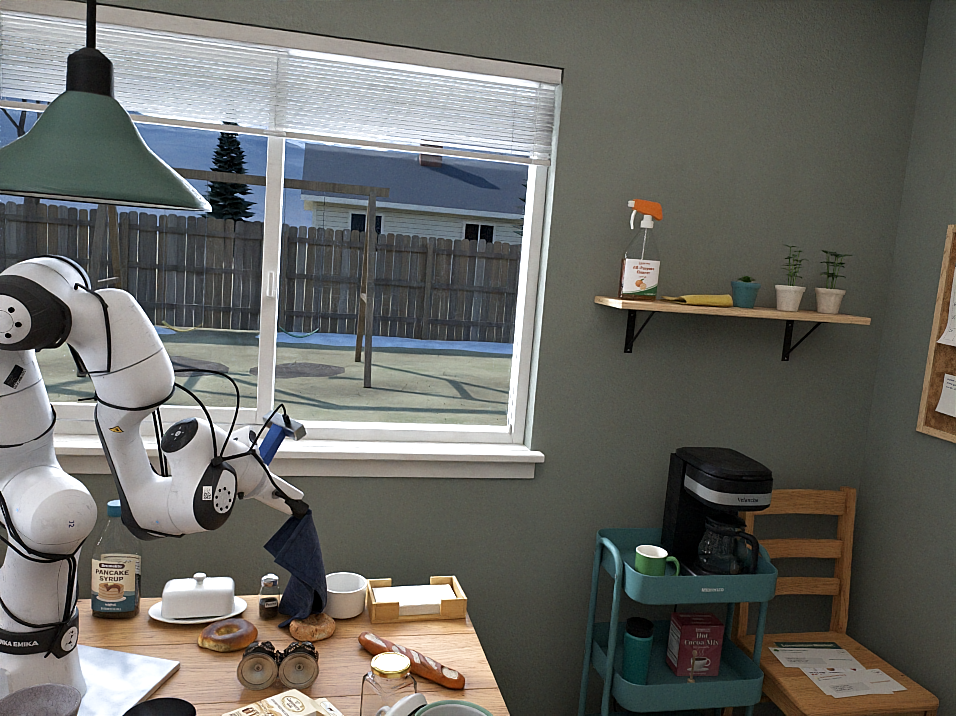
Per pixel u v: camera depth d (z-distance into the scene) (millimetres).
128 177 1030
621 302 1986
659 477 2305
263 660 1328
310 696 1323
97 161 1022
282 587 2098
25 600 1164
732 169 2214
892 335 2361
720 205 2222
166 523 1207
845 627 2375
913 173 2310
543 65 2056
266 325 2065
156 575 2019
